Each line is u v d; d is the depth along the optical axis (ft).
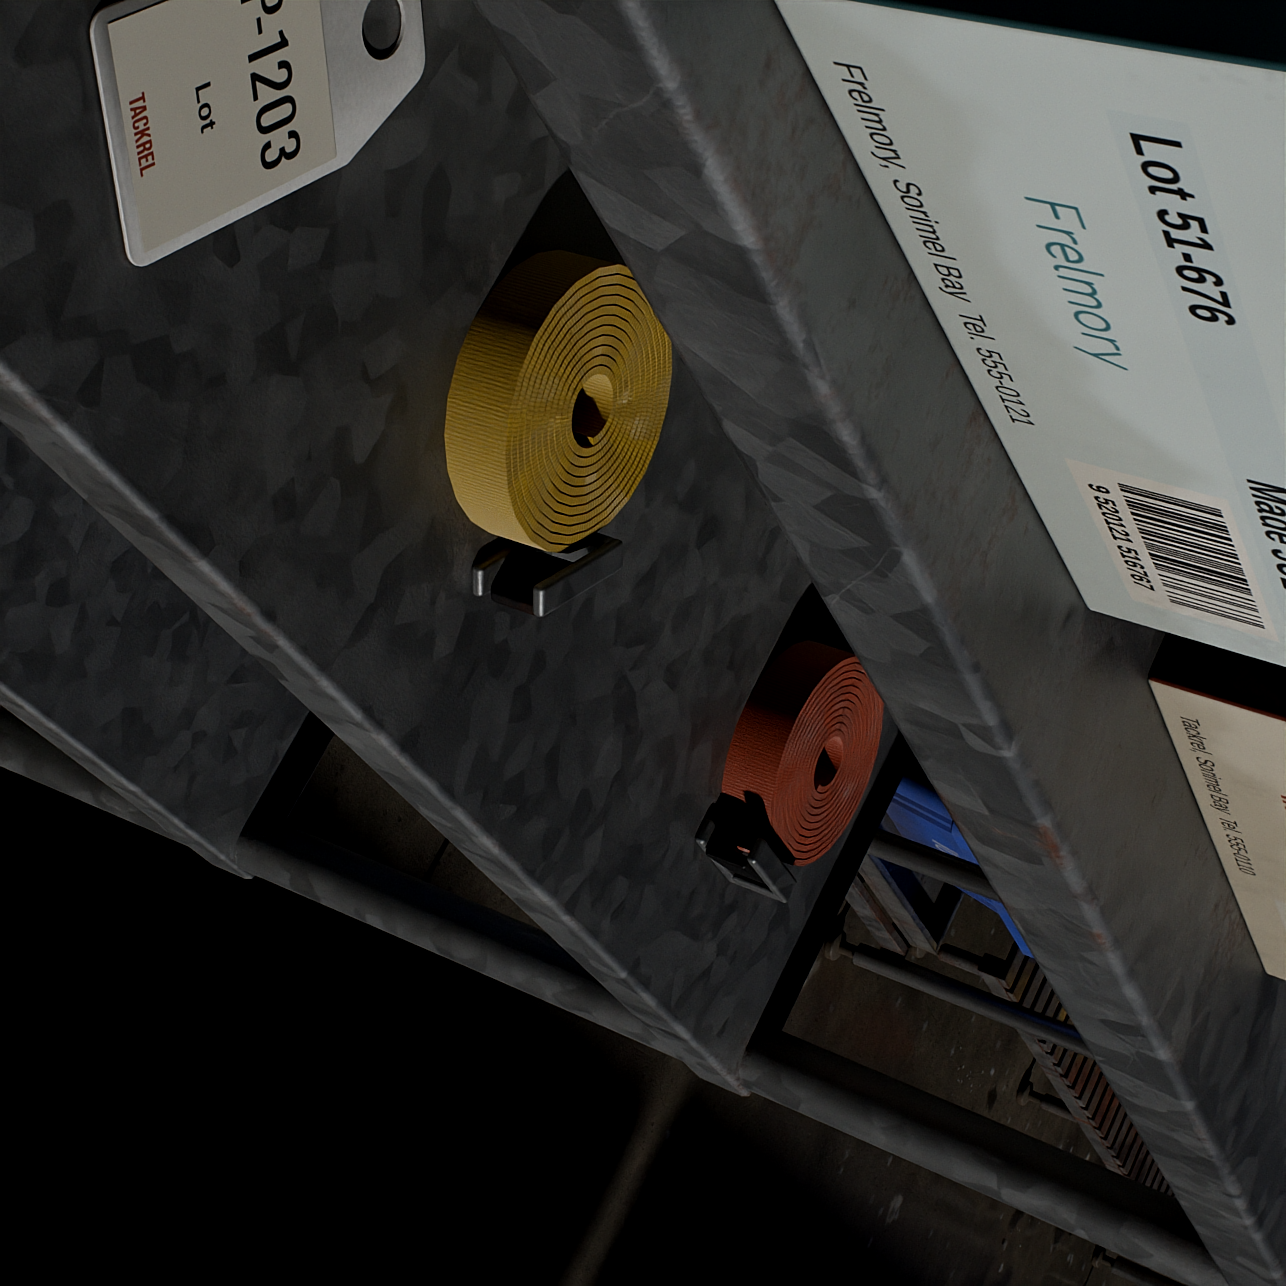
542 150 2.595
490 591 2.753
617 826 3.171
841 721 3.482
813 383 1.277
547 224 2.642
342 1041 7.753
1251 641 1.618
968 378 1.418
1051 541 1.614
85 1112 6.752
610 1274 9.952
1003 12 1.045
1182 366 1.272
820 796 3.494
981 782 1.756
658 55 1.054
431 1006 8.154
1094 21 1.025
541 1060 8.924
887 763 3.885
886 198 1.243
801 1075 3.677
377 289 2.422
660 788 3.244
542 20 1.067
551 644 2.899
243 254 2.240
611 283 2.631
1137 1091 2.425
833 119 1.193
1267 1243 2.861
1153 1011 2.160
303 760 4.336
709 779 3.360
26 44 1.954
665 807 3.272
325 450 2.424
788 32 1.133
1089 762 1.813
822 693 3.399
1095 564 1.613
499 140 2.525
